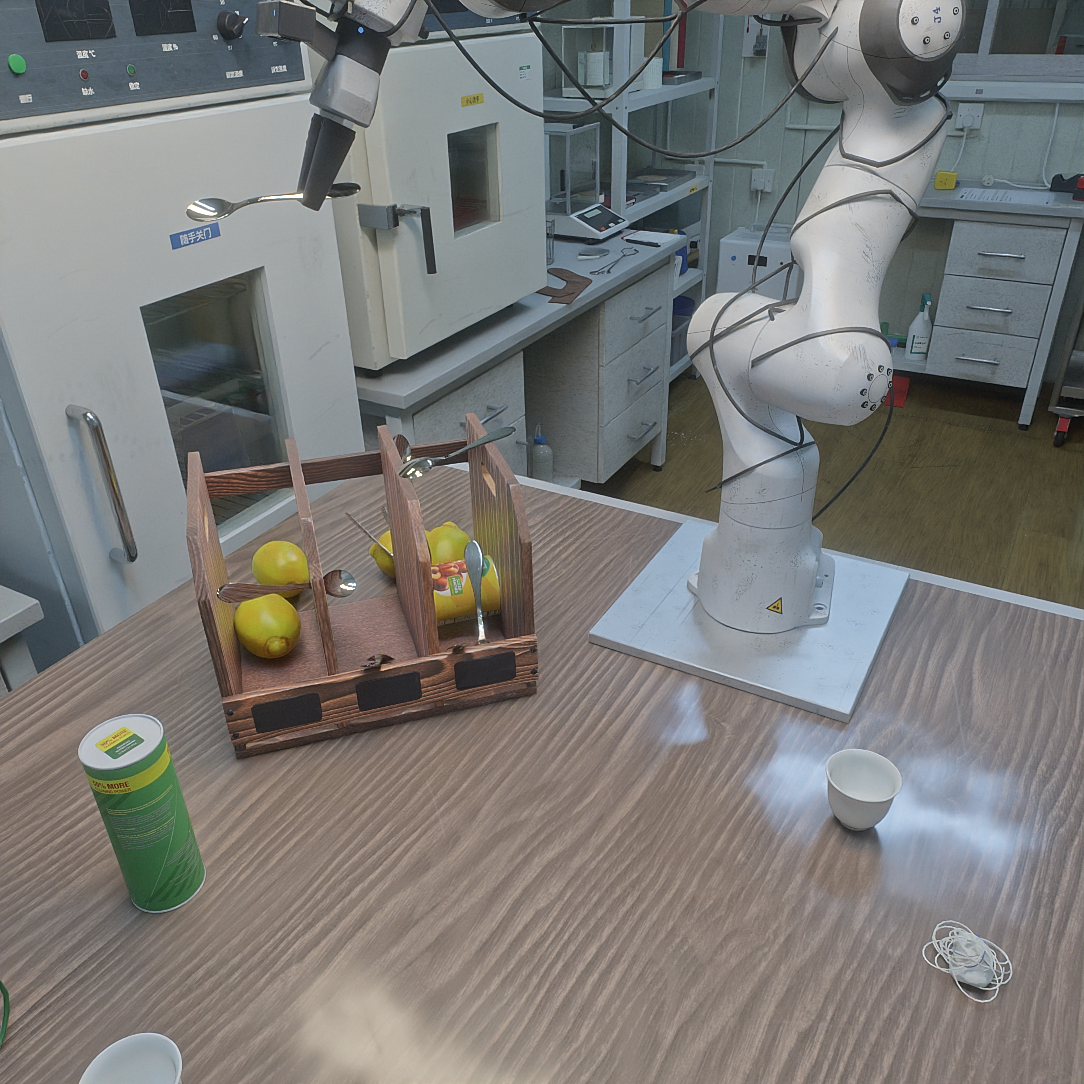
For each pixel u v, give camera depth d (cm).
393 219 171.6
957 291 343.5
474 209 209.3
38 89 112.2
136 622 125.2
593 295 246.7
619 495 317.6
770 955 80.8
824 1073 72.2
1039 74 332.6
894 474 326.3
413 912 85.3
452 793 97.6
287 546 126.9
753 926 83.3
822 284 98.5
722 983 78.7
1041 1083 71.3
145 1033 69.8
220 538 160.1
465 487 156.3
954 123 352.0
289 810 96.1
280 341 154.5
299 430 163.5
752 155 392.6
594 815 94.6
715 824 93.3
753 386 104.5
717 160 398.9
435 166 181.7
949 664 113.9
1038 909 84.2
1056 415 365.5
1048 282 328.0
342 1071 73.1
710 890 86.6
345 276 181.3
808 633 117.1
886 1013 76.2
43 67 112.1
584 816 94.6
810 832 92.2
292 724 101.3
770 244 378.8
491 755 102.2
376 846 91.9
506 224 208.1
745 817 94.0
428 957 81.4
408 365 199.9
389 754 102.7
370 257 178.9
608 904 85.6
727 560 116.5
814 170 383.4
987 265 334.8
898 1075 72.0
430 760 101.8
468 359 202.5
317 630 120.7
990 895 85.6
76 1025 76.9
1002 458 334.9
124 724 81.5
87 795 98.6
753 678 109.9
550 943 82.3
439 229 187.5
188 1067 73.7
